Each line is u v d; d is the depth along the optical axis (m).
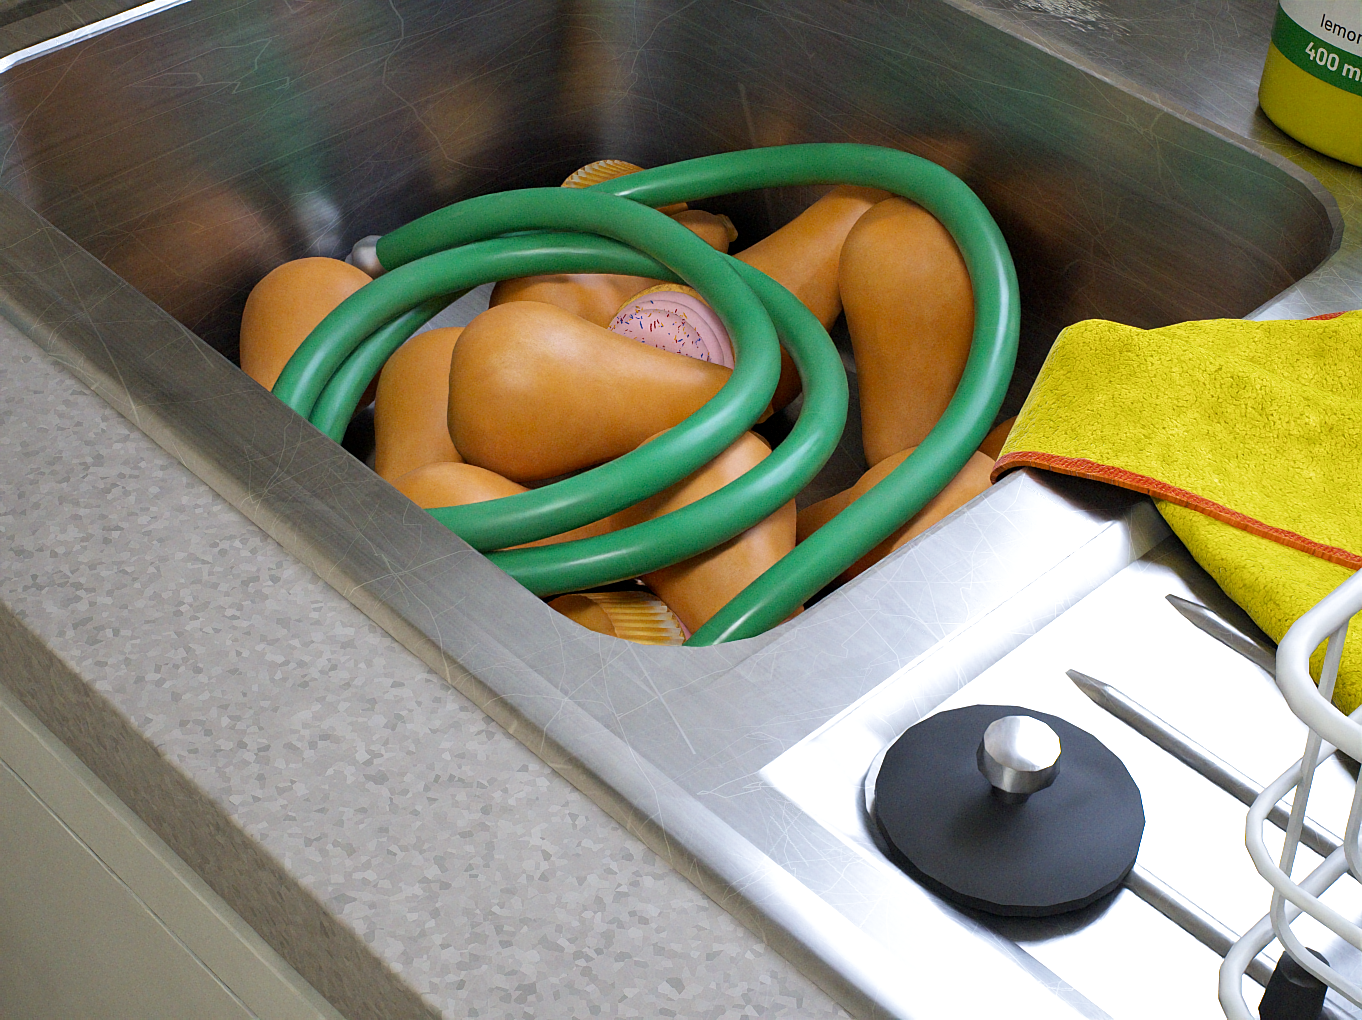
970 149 0.916
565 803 0.572
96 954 0.842
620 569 0.764
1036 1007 0.527
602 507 0.765
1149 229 0.867
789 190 1.002
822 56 0.955
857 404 0.991
